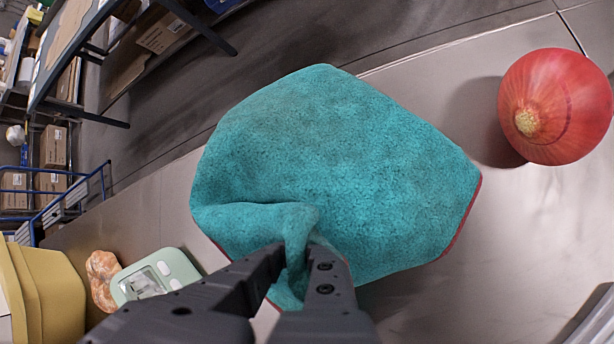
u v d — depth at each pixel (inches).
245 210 4.98
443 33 44.09
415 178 5.32
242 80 59.69
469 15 42.09
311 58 53.85
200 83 64.66
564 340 4.59
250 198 6.42
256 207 4.91
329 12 53.31
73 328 11.41
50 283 10.30
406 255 5.16
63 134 83.41
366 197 5.33
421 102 6.87
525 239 5.48
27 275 9.35
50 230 70.84
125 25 65.58
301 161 5.73
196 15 52.50
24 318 7.70
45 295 9.56
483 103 6.20
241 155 5.84
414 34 46.27
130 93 77.33
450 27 43.59
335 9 52.85
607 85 2.99
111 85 62.81
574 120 3.25
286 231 4.15
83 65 99.47
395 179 5.38
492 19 40.24
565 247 4.97
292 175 5.68
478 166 6.17
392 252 5.11
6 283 7.63
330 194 5.48
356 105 6.27
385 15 48.66
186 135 64.60
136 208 10.70
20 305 7.67
